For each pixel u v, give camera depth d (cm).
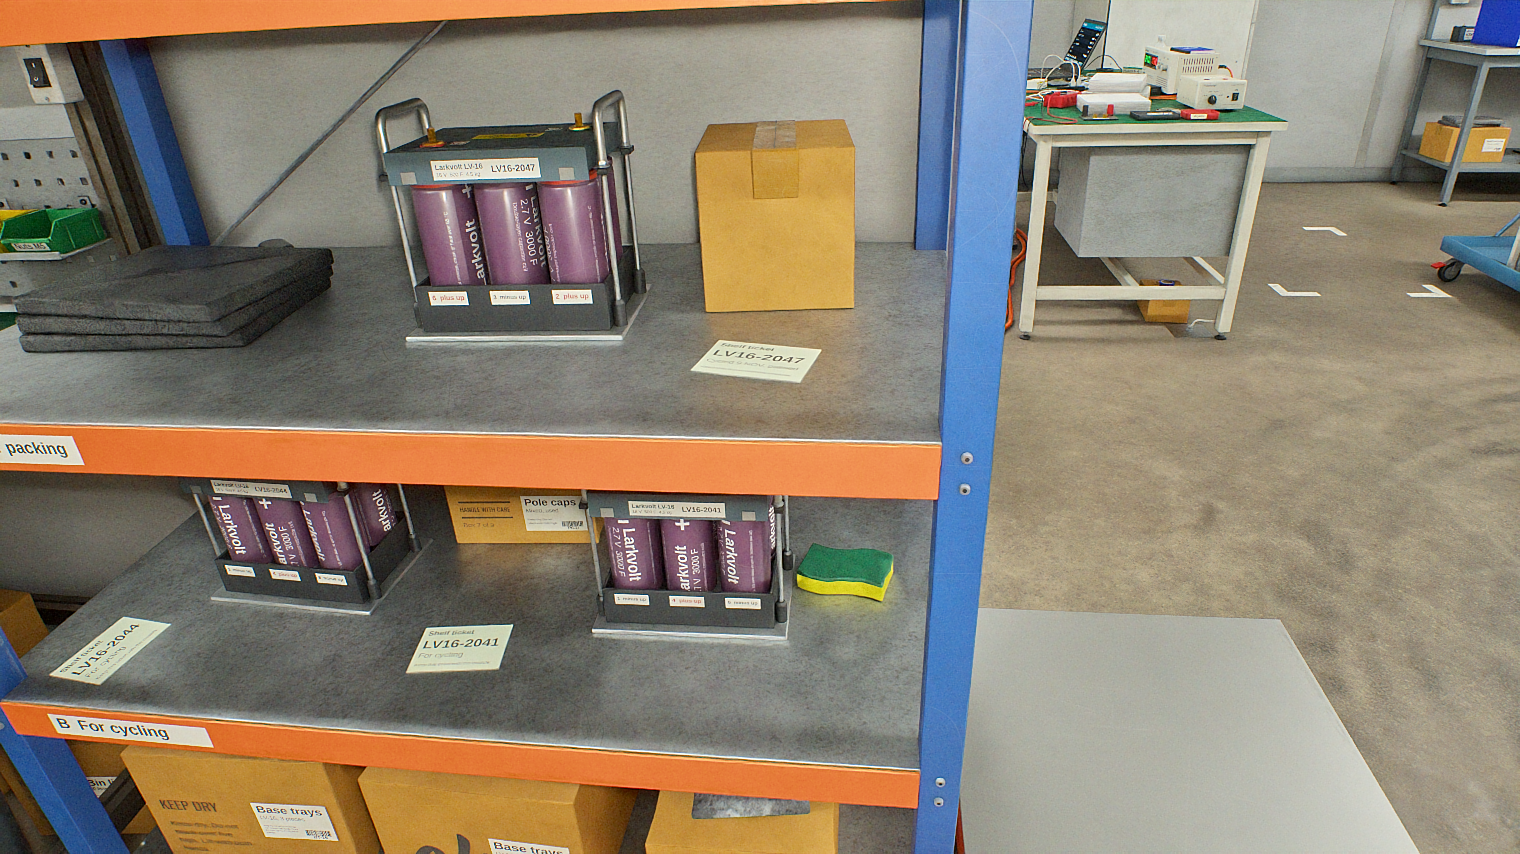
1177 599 184.5
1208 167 284.1
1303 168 503.2
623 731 89.2
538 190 84.9
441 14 56.5
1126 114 288.8
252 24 58.2
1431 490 216.5
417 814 103.1
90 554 161.3
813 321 90.7
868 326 88.8
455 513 117.7
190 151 122.2
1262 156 276.2
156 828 122.3
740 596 99.5
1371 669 163.9
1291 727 110.5
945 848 87.9
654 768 87.1
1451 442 236.9
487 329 90.2
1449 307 324.5
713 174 87.3
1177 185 287.8
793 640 100.3
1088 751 108.8
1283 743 108.3
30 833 142.9
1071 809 101.5
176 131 121.0
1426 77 466.8
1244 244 289.4
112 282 93.7
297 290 98.9
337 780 107.8
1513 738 147.6
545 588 110.6
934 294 96.5
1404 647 168.5
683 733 88.6
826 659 97.3
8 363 90.0
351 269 114.5
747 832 100.7
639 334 89.4
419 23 110.5
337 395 79.3
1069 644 126.0
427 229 86.5
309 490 100.3
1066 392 274.0
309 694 95.4
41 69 109.4
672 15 106.6
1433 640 169.8
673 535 97.4
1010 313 332.0
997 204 58.2
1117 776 105.3
